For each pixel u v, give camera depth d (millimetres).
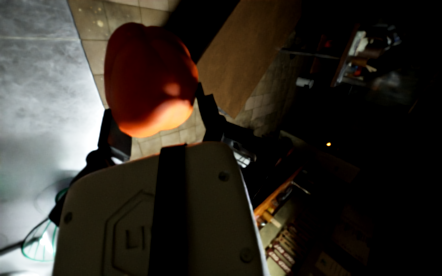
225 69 1032
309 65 2879
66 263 60
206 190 71
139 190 72
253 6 934
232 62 1043
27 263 266
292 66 2459
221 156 79
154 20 971
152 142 1402
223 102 1168
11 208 225
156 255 54
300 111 3614
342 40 2592
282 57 2152
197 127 1695
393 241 1649
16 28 157
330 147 2664
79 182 78
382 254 1526
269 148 101
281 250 1510
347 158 2394
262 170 94
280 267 1385
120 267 58
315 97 3262
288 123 3464
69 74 206
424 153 2235
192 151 81
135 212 68
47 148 225
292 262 1423
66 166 254
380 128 2575
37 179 233
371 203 2110
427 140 2168
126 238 62
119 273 56
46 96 200
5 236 234
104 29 829
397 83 2353
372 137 2706
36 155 220
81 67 211
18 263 255
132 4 858
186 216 65
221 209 66
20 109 188
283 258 1472
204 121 115
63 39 186
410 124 2263
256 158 99
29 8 157
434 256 1242
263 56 1225
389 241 1648
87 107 239
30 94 188
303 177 2343
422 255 1362
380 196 2232
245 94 1298
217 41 890
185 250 59
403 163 2470
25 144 206
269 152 100
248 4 904
